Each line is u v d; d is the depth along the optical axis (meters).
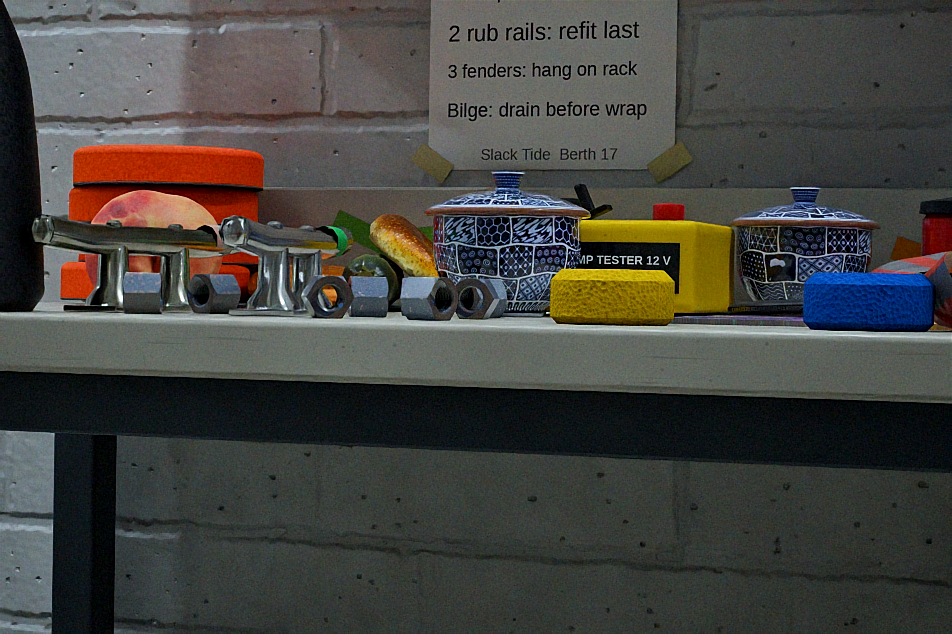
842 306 1.073
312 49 1.770
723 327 1.115
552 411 1.080
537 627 1.708
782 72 1.639
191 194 1.613
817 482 1.633
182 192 1.610
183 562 1.813
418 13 1.738
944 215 1.443
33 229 1.210
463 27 1.723
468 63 1.722
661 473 1.673
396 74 1.745
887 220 1.594
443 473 1.734
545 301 1.362
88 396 1.168
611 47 1.682
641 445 1.065
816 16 1.630
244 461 1.793
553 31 1.698
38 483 1.859
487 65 1.716
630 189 1.660
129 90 1.827
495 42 1.714
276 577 1.784
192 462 1.809
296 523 1.778
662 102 1.668
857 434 1.029
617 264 1.409
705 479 1.662
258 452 1.789
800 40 1.635
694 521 1.665
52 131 1.852
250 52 1.789
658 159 1.669
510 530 1.715
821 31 1.629
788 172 1.638
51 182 1.853
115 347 1.134
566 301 1.125
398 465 1.747
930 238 1.448
